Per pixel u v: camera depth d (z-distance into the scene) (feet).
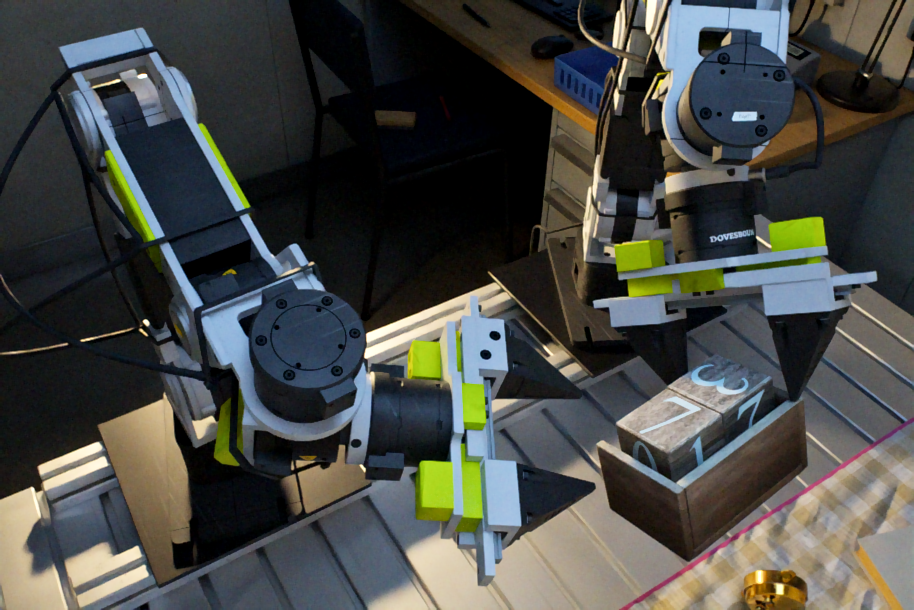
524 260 3.697
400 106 7.308
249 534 2.621
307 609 2.593
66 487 2.789
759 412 1.831
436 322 3.410
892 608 2.598
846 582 2.684
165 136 1.887
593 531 2.825
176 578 2.507
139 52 1.965
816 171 5.554
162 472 2.796
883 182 6.210
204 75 7.643
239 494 2.696
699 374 1.898
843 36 6.064
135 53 1.961
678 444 1.708
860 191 6.113
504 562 2.730
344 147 9.013
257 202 8.780
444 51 8.661
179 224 1.788
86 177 2.172
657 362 1.989
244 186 8.572
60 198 7.574
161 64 1.974
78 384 6.790
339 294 7.693
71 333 7.243
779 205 5.548
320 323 1.418
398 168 6.651
